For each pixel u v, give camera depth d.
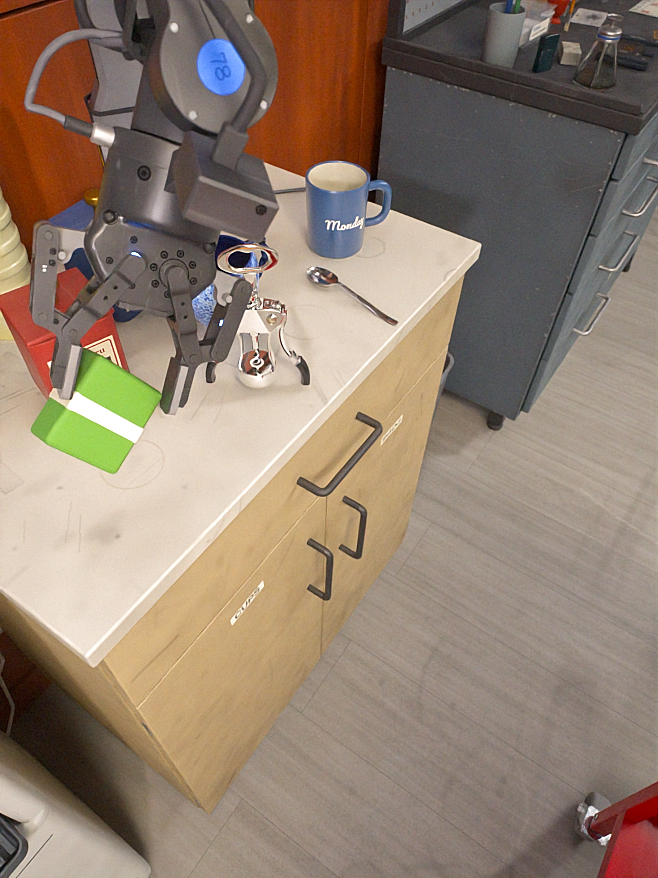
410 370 0.856
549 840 1.106
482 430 1.715
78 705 1.229
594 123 1.045
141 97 0.359
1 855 0.580
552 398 1.800
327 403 0.640
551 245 1.228
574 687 1.278
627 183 1.191
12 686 1.163
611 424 1.742
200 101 0.306
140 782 1.147
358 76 1.201
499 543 1.489
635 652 1.328
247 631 0.783
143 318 0.716
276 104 1.041
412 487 1.219
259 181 0.305
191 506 0.555
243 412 0.628
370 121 1.312
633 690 1.277
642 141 1.108
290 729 1.212
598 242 1.228
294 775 1.161
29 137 0.713
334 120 1.201
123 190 0.358
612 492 1.593
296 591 0.882
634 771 1.181
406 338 0.780
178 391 0.436
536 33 1.164
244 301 0.431
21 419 0.614
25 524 0.539
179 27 0.292
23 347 0.563
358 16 1.117
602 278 1.595
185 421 0.618
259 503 0.631
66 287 0.581
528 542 1.493
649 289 2.144
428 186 1.300
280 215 0.862
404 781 1.159
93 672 0.606
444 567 1.444
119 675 0.547
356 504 0.857
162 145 0.349
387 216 0.868
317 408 0.634
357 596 1.255
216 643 0.711
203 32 0.296
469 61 1.095
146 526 0.541
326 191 0.726
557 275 1.261
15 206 0.737
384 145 1.298
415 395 0.935
